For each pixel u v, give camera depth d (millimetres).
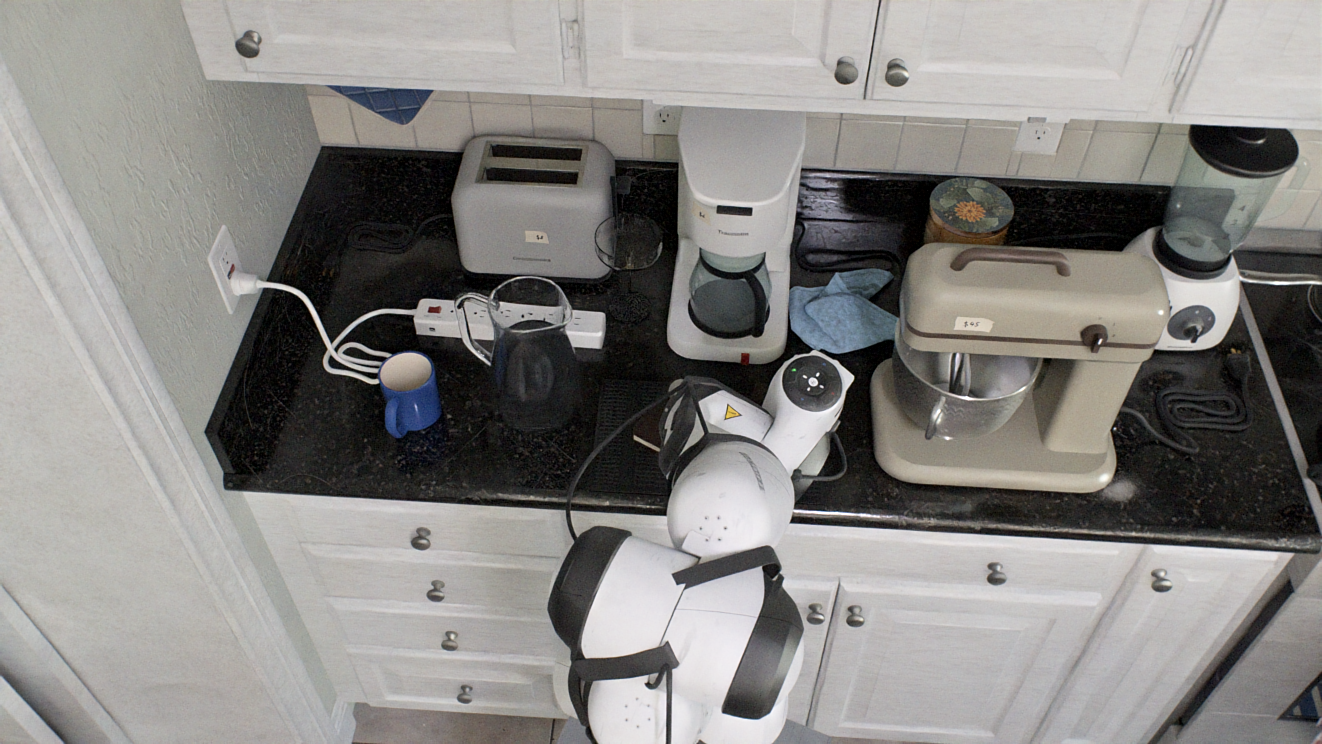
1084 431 1671
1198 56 1437
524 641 2040
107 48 1322
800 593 1856
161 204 1470
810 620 1863
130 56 1374
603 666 965
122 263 1381
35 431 1397
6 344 1276
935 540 1725
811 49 1464
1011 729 2179
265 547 1883
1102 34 1418
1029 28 1416
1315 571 1672
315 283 1959
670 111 1939
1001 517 1662
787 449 1299
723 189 1629
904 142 1956
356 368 1823
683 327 1845
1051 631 1895
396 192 2090
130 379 1386
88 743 2029
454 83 1556
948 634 1926
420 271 1980
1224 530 1650
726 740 1223
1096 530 1655
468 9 1447
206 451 1641
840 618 1908
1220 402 1803
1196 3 1398
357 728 2393
